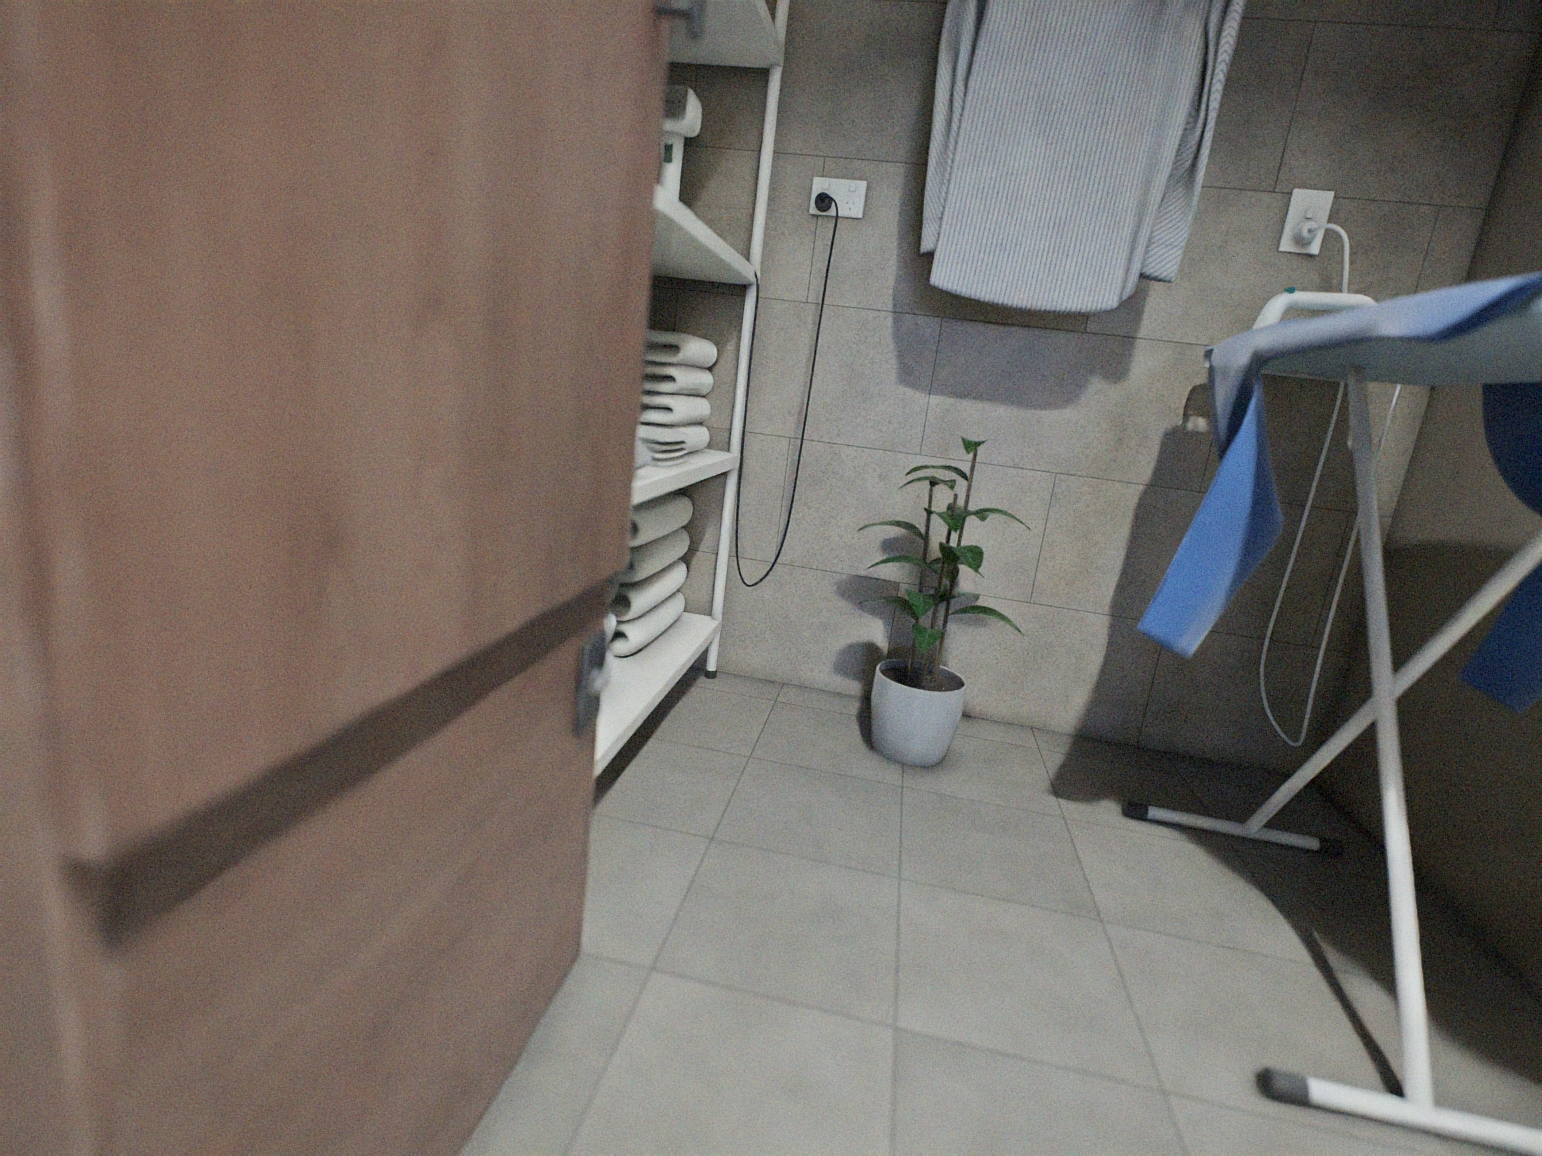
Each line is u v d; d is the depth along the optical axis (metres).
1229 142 1.543
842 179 1.673
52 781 0.297
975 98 1.410
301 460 0.368
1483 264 1.477
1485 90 1.456
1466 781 1.321
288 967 0.444
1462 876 1.298
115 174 0.266
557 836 0.827
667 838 1.235
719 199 1.732
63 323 0.257
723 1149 0.747
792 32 1.638
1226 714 1.772
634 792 1.358
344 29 0.353
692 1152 0.741
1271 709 1.752
